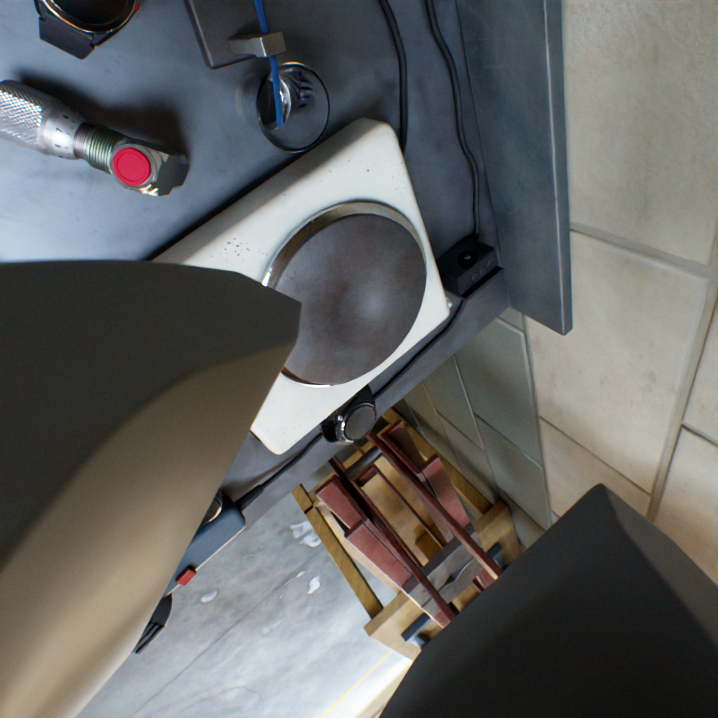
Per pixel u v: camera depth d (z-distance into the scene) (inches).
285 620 98.10
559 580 2.41
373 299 15.10
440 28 14.72
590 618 2.08
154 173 9.49
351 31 13.27
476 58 15.34
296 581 92.88
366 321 15.35
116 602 2.09
